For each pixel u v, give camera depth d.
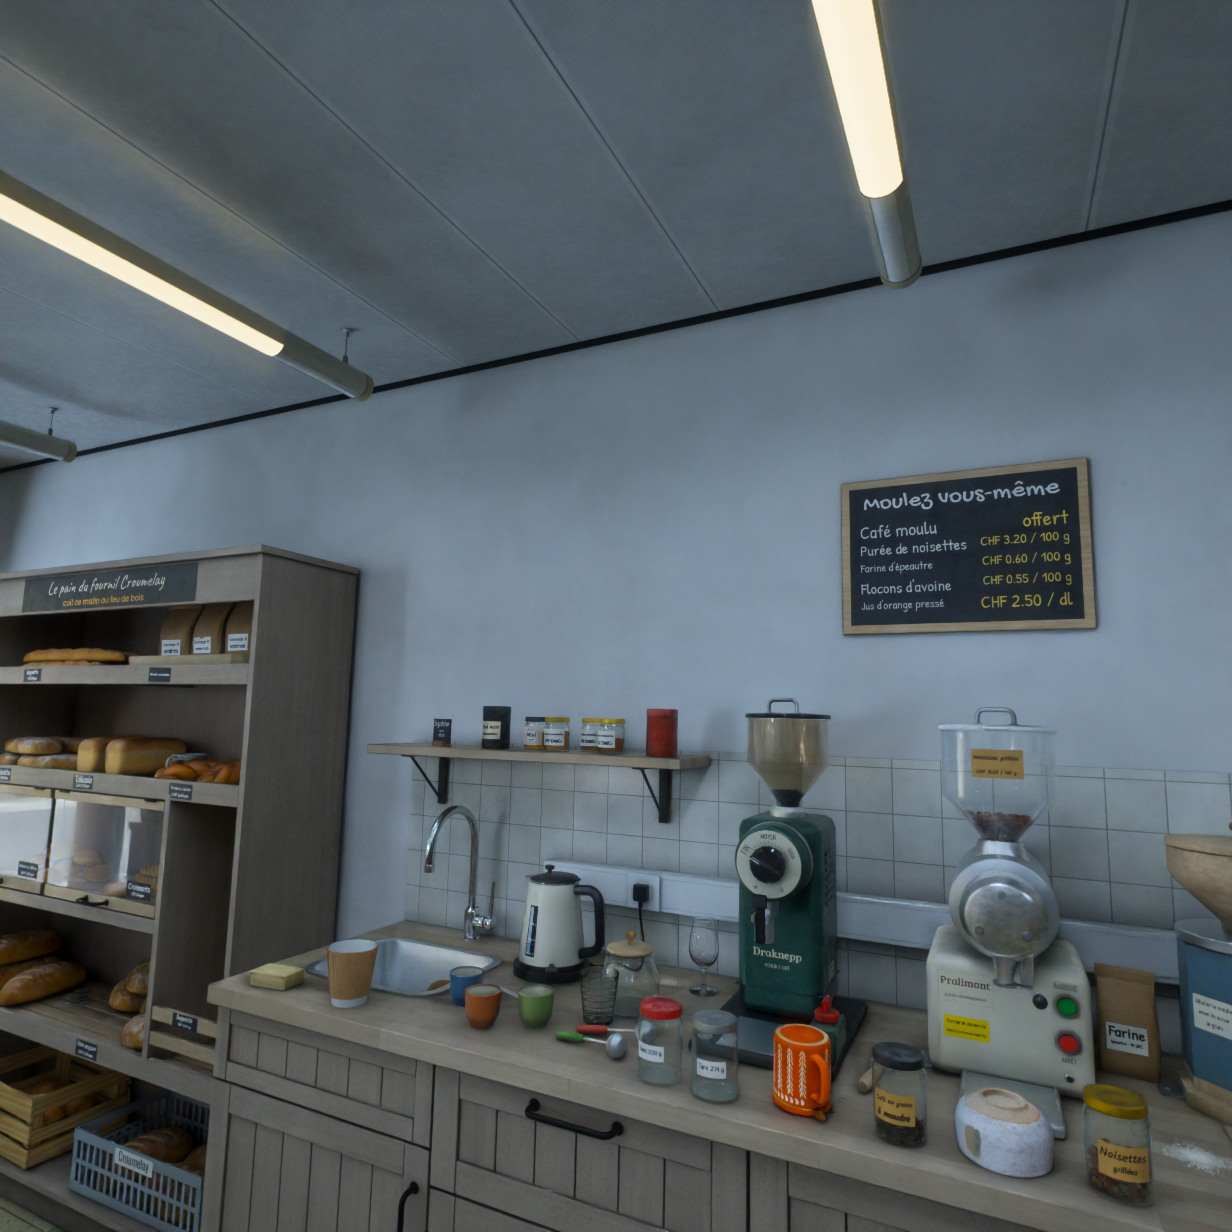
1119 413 1.624
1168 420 1.584
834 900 1.637
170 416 2.852
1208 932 1.283
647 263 1.823
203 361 2.394
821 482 1.885
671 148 1.454
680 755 1.897
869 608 1.785
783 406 1.951
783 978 1.525
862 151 1.209
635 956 1.595
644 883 1.896
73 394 2.672
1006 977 1.268
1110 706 1.568
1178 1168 1.075
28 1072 2.881
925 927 1.621
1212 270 1.581
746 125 1.394
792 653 1.865
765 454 1.956
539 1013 1.498
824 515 1.872
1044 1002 1.189
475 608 2.296
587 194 1.588
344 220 1.690
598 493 2.158
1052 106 1.335
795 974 1.516
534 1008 1.496
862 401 1.864
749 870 1.515
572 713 2.110
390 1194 1.474
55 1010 2.516
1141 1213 0.973
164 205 1.654
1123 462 1.610
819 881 1.530
